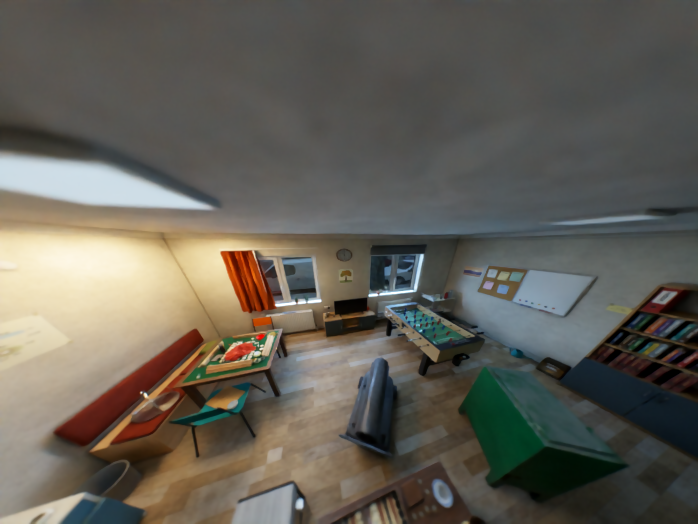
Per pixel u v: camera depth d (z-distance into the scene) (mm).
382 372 1807
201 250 2198
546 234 2117
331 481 1212
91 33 119
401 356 2551
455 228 1692
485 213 852
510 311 2652
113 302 1437
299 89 163
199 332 2393
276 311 2945
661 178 400
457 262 3489
